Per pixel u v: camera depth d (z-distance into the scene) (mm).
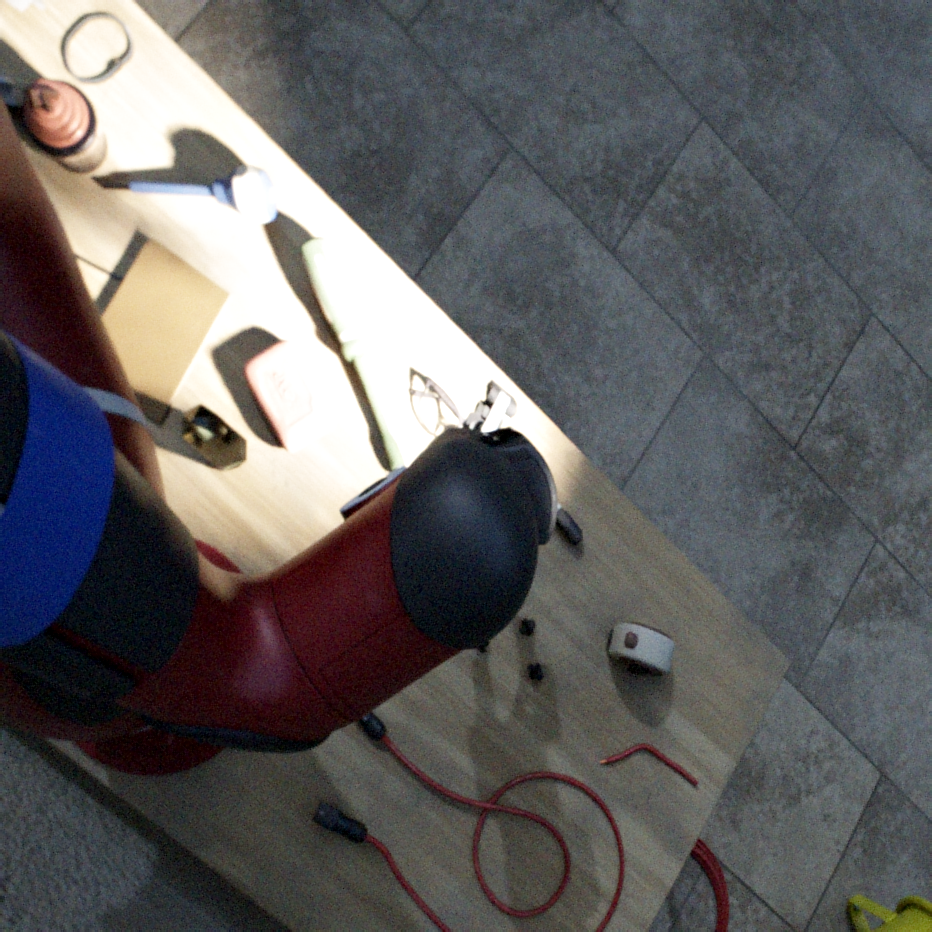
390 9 1563
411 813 794
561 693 846
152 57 763
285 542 774
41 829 664
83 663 286
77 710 467
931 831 1824
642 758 869
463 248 1580
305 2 1516
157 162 759
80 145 711
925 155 1925
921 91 1932
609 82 1692
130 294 739
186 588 315
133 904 673
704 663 896
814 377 1800
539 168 1635
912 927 1497
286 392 756
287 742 387
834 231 1837
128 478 291
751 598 1723
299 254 793
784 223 1799
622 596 872
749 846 1689
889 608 1824
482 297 1585
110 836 740
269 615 369
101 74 749
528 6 1648
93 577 272
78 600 270
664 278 1704
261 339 778
